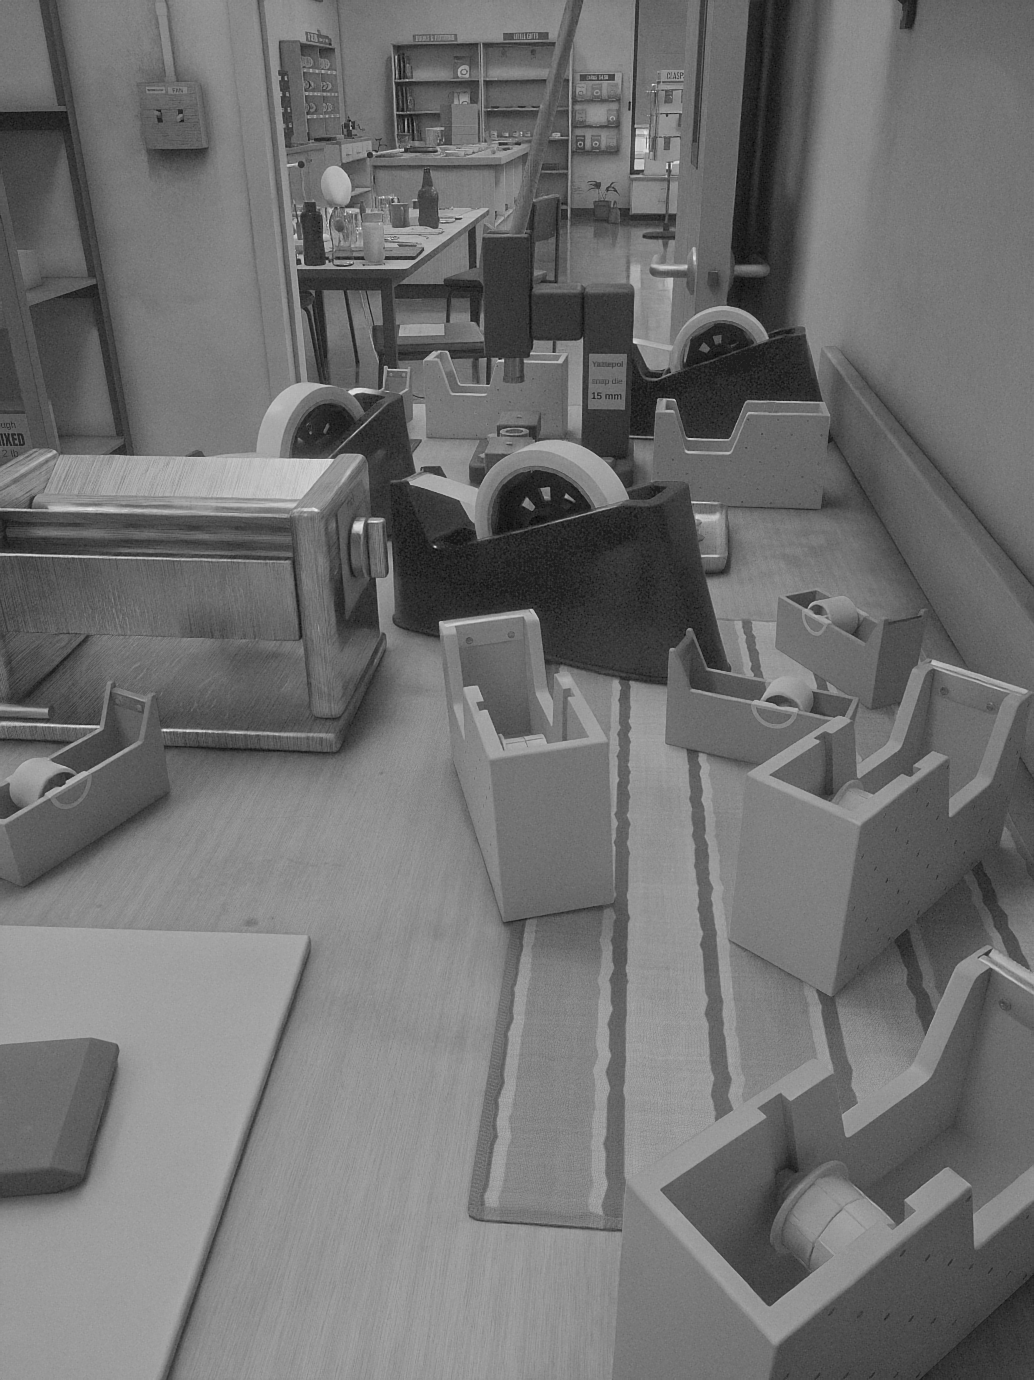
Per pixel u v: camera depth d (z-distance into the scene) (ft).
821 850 1.395
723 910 1.625
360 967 1.536
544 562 2.272
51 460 2.216
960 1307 1.014
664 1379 0.946
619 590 2.204
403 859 1.755
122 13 7.561
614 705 2.180
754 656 2.363
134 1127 1.272
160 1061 1.359
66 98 7.726
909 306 3.184
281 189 8.078
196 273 8.292
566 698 1.664
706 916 1.614
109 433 8.928
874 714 2.139
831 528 3.085
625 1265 0.948
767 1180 1.010
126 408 8.819
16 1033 1.403
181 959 1.521
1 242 7.044
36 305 8.518
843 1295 0.827
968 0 2.730
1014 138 2.360
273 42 7.762
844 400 3.702
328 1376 1.044
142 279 8.351
